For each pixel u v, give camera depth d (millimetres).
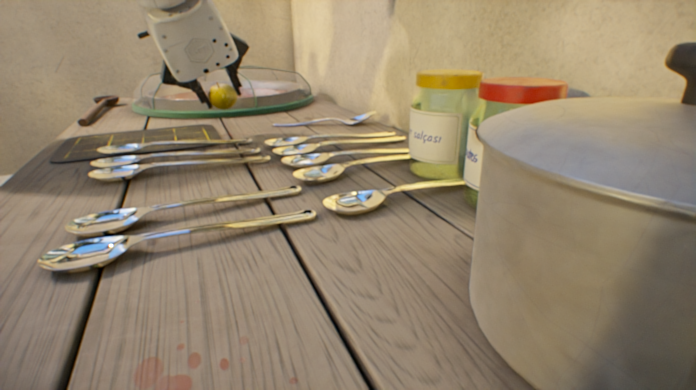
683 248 128
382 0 743
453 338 225
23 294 270
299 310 251
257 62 1327
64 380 208
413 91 693
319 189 446
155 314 249
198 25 538
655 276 136
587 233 149
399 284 274
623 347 151
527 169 164
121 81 1198
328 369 206
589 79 390
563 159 154
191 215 387
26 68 1102
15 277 289
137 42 1179
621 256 142
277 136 683
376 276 284
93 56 1150
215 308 254
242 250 322
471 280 246
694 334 135
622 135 157
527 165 162
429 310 248
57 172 516
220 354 217
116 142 647
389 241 332
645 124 166
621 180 136
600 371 160
